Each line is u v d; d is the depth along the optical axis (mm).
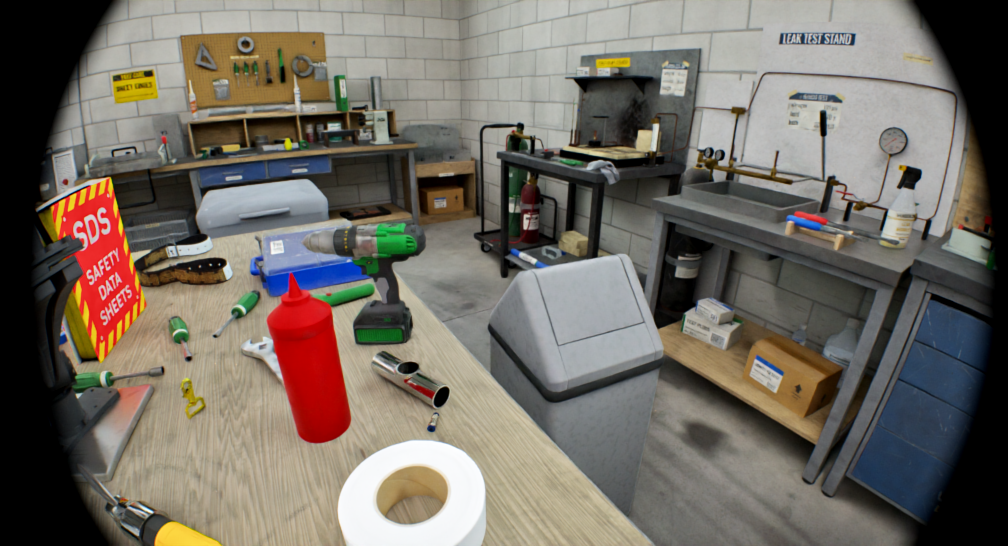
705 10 2050
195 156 2956
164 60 3023
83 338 677
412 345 800
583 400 998
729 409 1807
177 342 766
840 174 1673
